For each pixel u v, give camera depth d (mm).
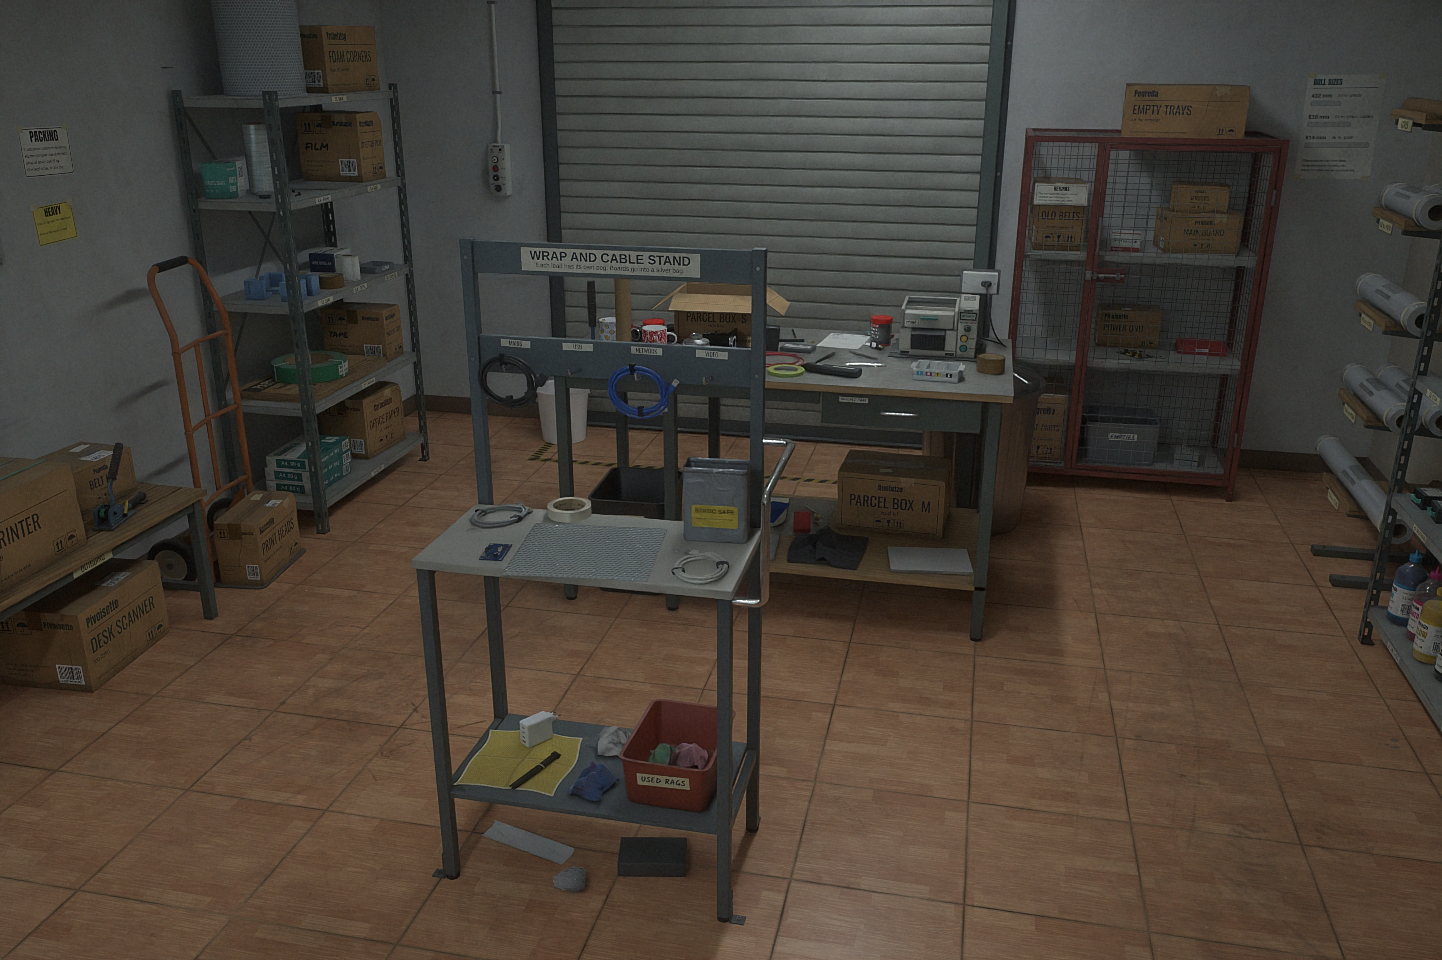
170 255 4331
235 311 4470
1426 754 3259
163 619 3887
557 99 5560
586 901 2694
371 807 3026
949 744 3302
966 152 5240
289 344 5124
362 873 2784
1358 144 4936
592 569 2435
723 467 2577
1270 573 4378
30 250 3693
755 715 2816
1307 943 2571
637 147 5555
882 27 5145
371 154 4956
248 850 2863
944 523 4227
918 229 5395
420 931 2602
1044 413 5167
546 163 5657
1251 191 5055
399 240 6016
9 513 3165
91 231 3939
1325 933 2600
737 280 2480
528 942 2571
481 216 5889
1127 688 3592
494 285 5997
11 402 3665
